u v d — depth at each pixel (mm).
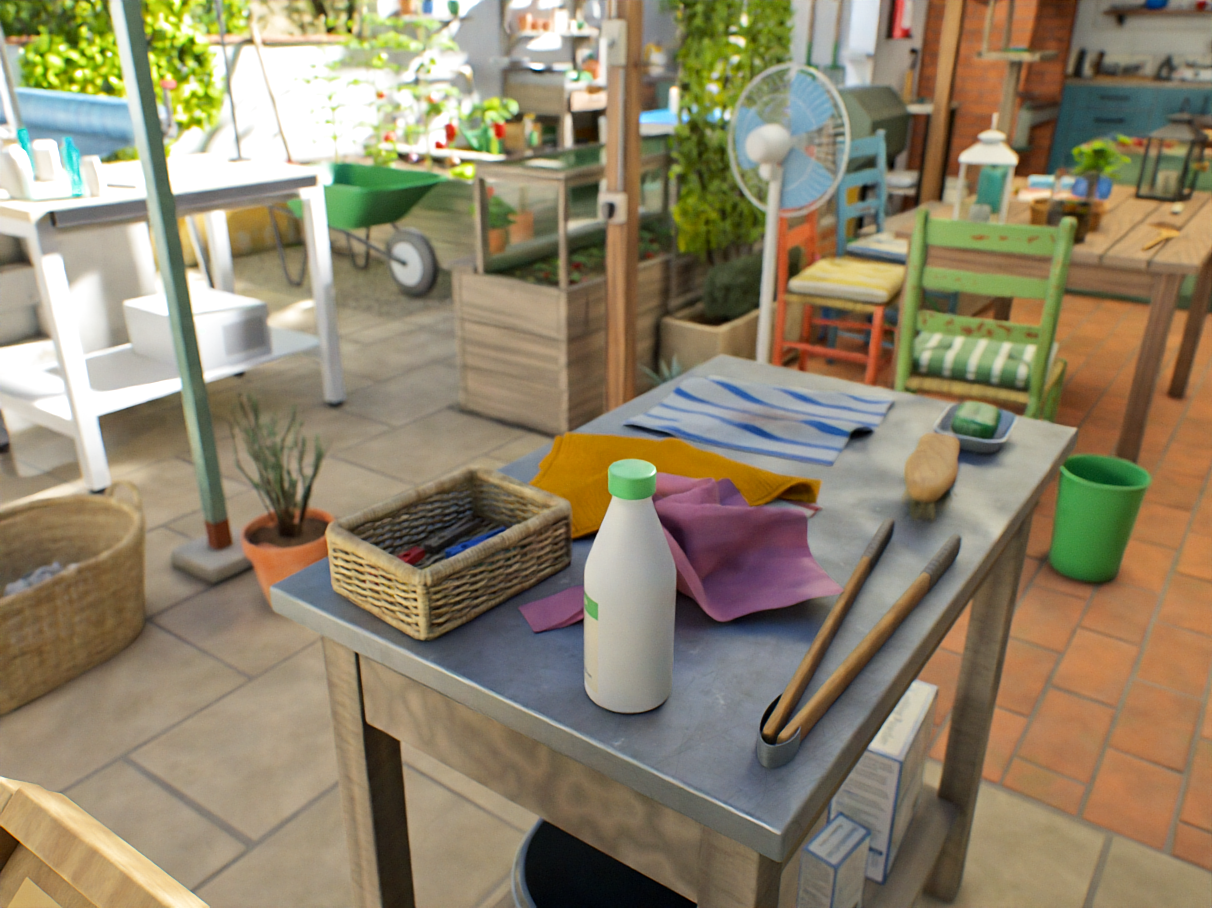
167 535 2775
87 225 2783
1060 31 6746
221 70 5565
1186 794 1883
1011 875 1700
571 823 872
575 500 1110
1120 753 1983
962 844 1593
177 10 5132
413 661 870
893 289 3358
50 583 2037
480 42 7123
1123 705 2125
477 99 7231
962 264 2978
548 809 885
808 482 1134
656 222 4024
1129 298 5075
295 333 3717
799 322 4112
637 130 3059
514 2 7308
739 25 3552
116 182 2998
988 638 1447
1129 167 4846
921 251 2476
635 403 1431
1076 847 1758
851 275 3421
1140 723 2068
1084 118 7012
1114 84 6812
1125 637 2351
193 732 2022
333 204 4909
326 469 3183
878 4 5649
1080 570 2564
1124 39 7225
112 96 4991
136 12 2102
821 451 1273
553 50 7780
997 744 2001
